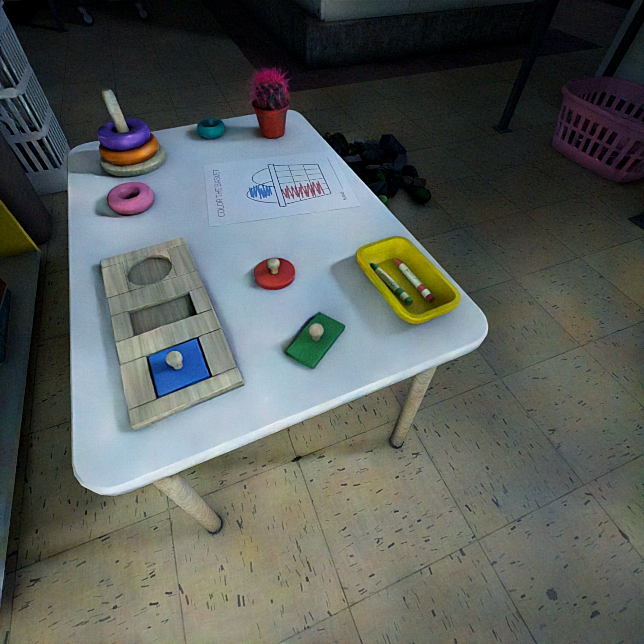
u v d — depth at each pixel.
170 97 2.187
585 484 0.848
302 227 0.634
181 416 0.418
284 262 0.566
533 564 0.750
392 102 2.175
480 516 0.804
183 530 0.782
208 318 0.490
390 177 1.557
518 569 0.745
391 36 2.519
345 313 0.515
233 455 0.881
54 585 0.721
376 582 0.729
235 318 0.507
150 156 0.730
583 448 0.900
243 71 2.466
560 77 2.457
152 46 2.770
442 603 0.709
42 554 0.752
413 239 0.617
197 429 0.408
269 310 0.517
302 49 2.454
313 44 2.379
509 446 0.901
